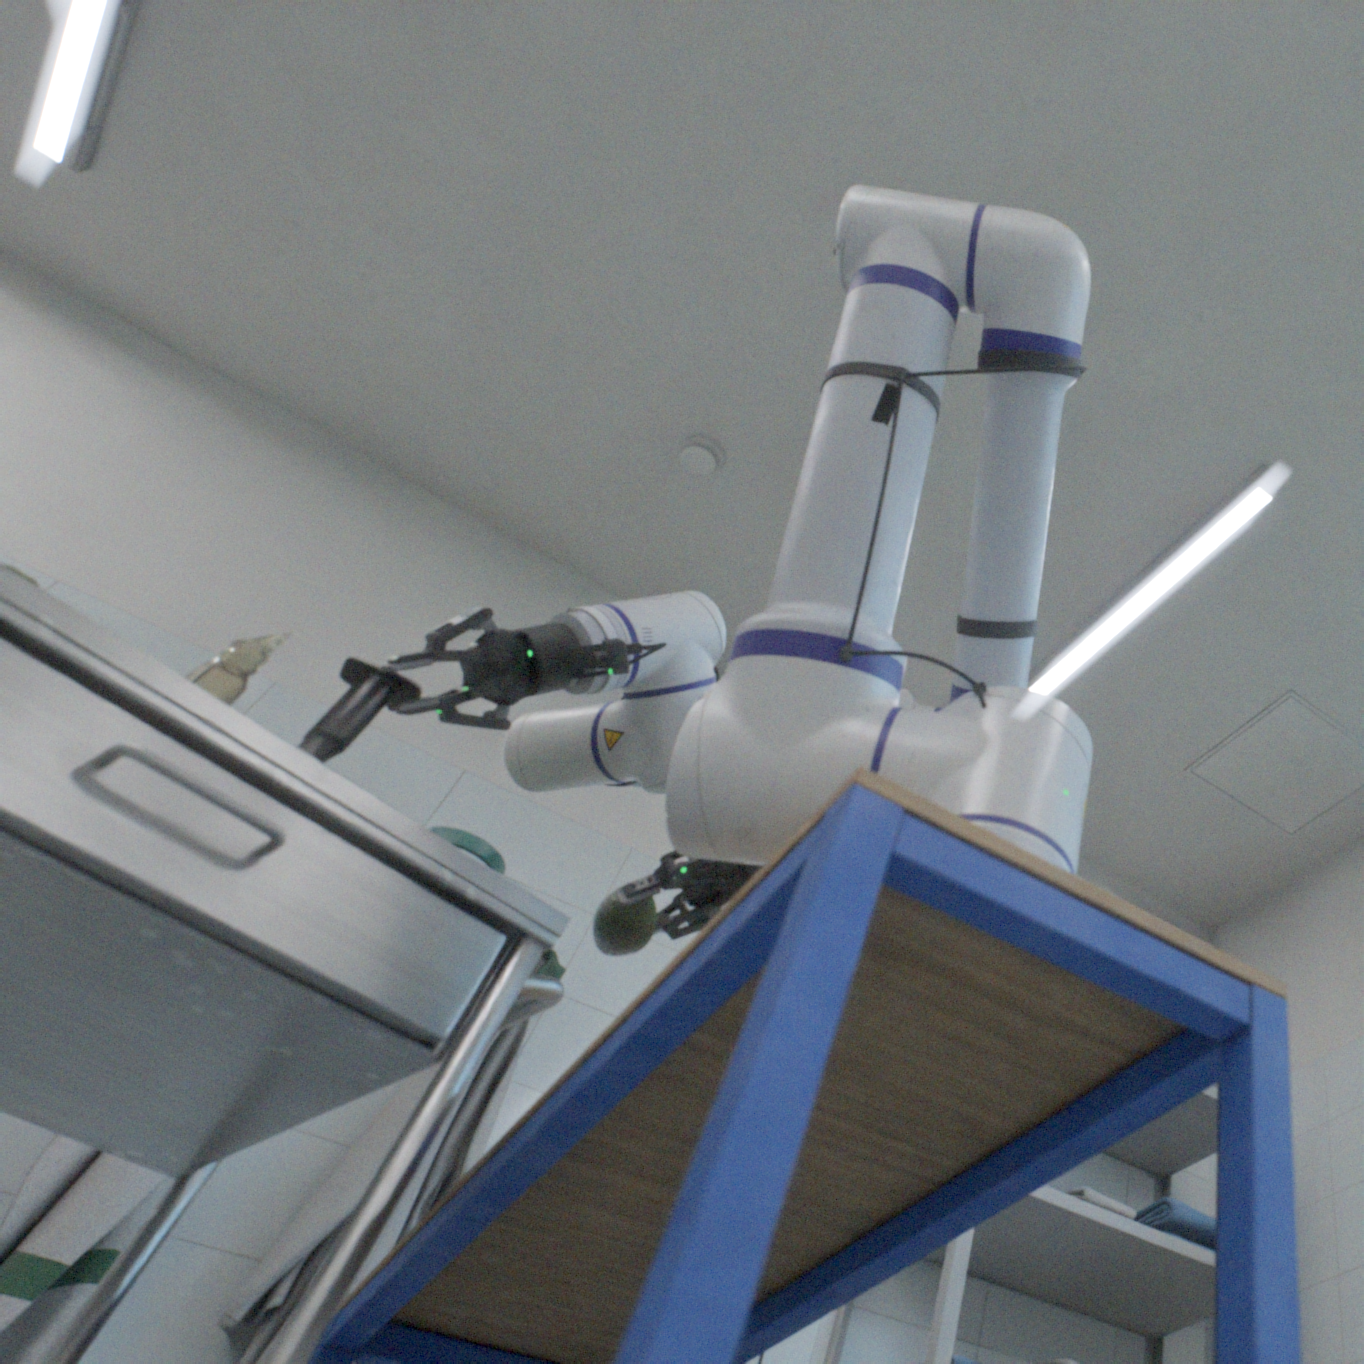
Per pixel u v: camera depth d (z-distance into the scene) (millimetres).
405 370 2723
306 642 2504
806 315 2628
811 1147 1033
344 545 2695
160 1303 1768
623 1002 2519
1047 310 1230
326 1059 952
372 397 2769
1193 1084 890
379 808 969
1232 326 2638
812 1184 1078
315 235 2518
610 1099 911
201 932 851
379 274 2573
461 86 2322
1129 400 2759
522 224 2499
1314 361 2691
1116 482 2906
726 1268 510
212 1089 984
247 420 2712
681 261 2549
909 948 841
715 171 2425
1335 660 3278
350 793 954
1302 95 2322
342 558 2673
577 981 2478
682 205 2471
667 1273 501
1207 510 2958
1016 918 759
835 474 1093
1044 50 2272
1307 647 3248
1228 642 3239
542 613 2956
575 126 2369
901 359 1152
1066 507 2955
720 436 2830
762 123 2363
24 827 781
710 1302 498
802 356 2693
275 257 2550
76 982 884
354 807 952
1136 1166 3216
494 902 1019
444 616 2764
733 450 2855
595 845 2687
